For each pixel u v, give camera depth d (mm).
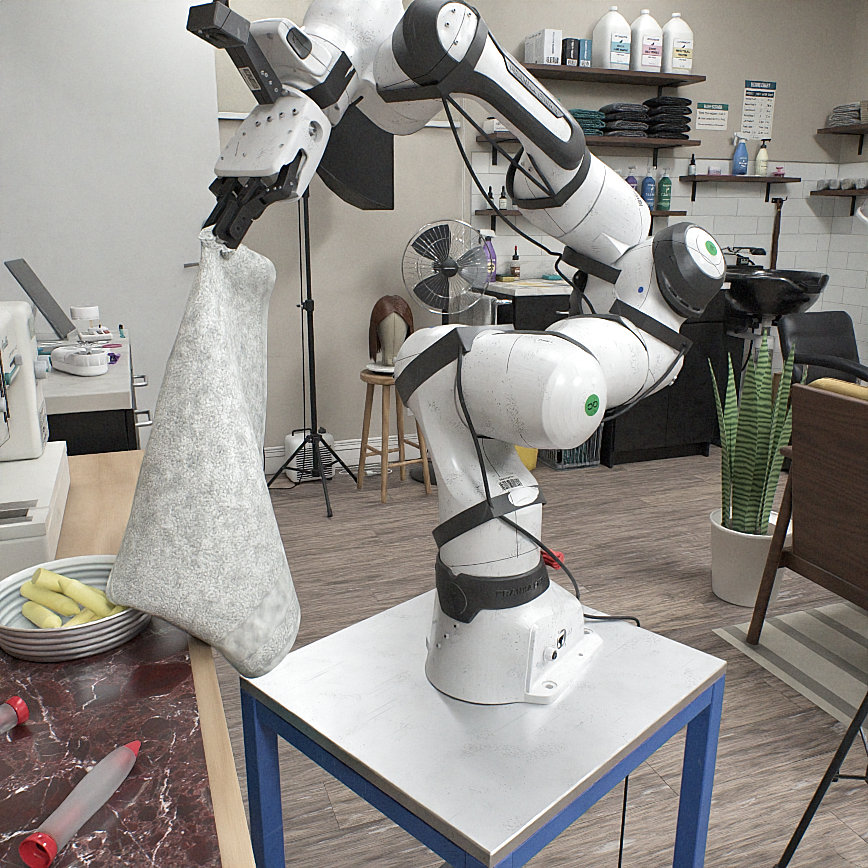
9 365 1049
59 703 727
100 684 757
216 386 791
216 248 803
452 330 810
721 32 4195
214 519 790
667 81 3987
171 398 789
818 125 4547
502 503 824
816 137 4562
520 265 4118
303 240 3731
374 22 876
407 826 740
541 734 814
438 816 703
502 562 838
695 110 4257
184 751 663
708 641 2412
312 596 2695
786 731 1990
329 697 876
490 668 862
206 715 715
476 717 841
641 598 2683
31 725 695
